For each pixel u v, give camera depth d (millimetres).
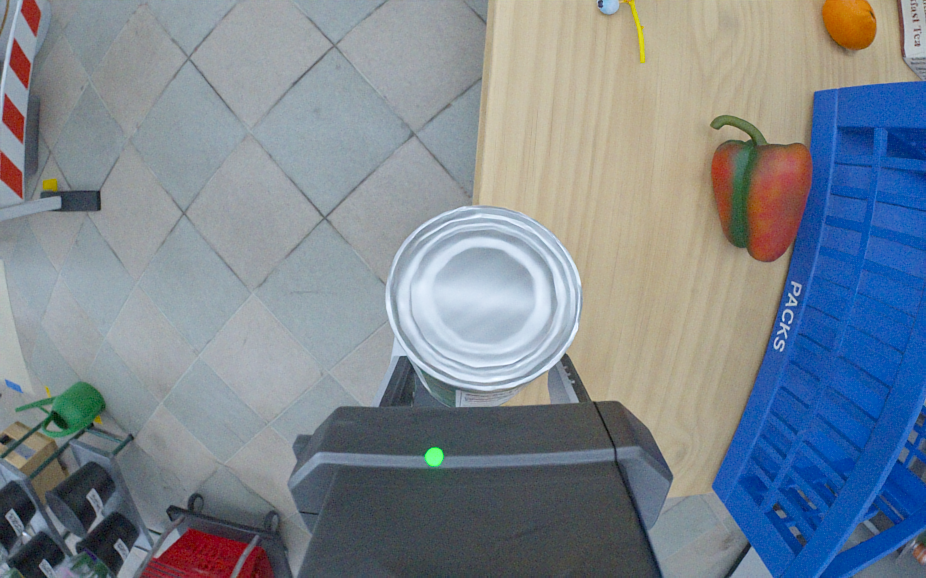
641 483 103
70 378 1199
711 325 306
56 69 850
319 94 951
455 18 901
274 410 1219
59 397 1064
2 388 1237
